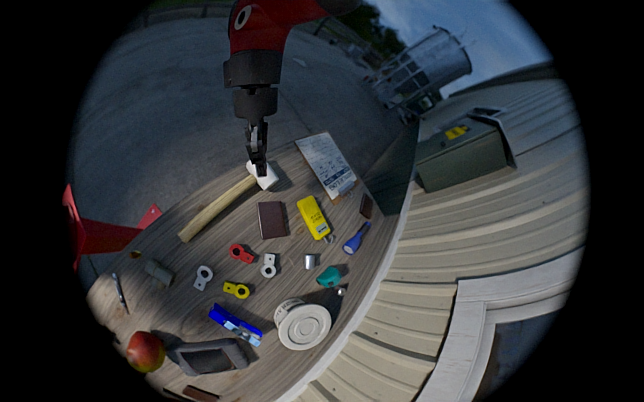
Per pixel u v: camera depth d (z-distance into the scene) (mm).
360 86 3988
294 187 487
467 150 461
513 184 264
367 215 658
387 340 233
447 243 394
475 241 300
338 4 54
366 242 625
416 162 680
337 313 375
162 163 682
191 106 906
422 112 7118
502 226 231
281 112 1628
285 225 414
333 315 374
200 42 930
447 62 1930
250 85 149
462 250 319
